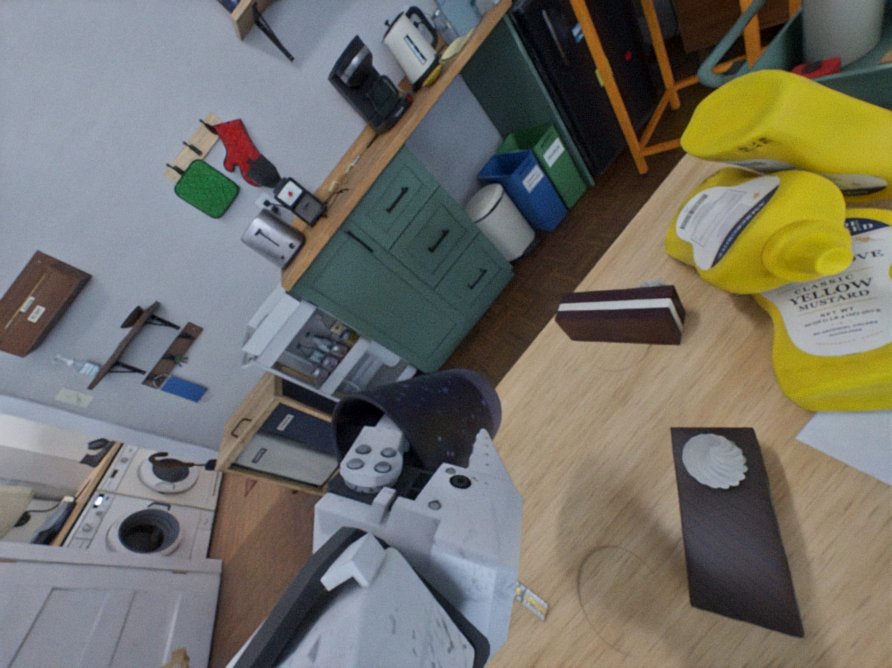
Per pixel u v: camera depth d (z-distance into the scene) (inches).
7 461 104.00
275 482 64.82
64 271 50.21
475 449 6.26
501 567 3.43
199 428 70.97
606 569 11.17
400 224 52.87
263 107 55.43
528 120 63.91
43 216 49.35
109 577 72.66
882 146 8.74
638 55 59.10
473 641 3.05
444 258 58.89
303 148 59.98
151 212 54.39
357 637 2.22
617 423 13.33
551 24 50.53
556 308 57.39
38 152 46.79
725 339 12.29
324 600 2.94
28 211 48.51
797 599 8.31
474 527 3.83
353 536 2.99
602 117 60.80
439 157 71.01
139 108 49.37
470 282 63.22
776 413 10.33
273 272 65.62
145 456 112.69
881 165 8.89
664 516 10.87
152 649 68.17
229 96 53.11
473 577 3.48
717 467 8.81
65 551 72.64
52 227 50.18
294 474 67.08
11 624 58.76
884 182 9.34
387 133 54.64
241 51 51.74
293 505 82.26
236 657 3.32
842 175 9.43
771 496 9.30
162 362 62.73
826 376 8.52
